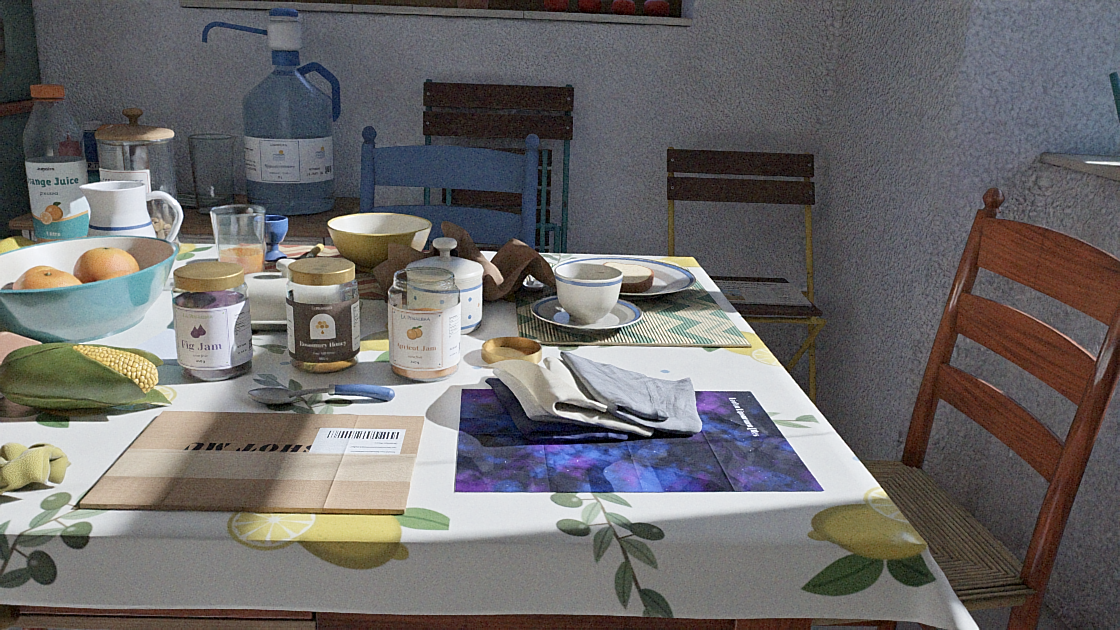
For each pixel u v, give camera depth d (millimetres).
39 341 950
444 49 2485
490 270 1209
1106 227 1702
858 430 2318
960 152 1876
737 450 775
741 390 912
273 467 703
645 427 792
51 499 649
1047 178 1895
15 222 2144
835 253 2509
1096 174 1697
